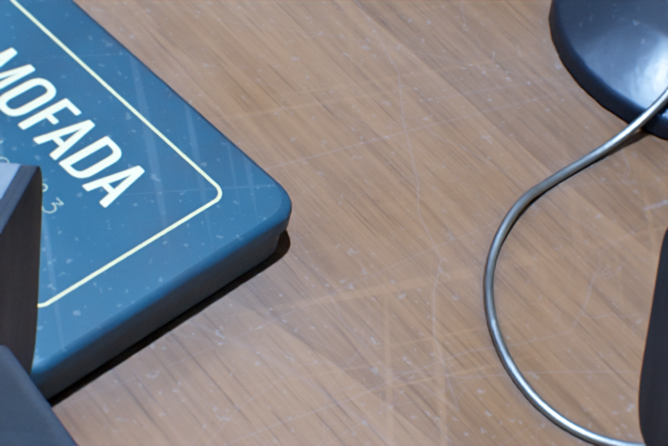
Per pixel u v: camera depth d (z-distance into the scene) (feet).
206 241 1.253
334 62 1.477
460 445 1.249
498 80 1.499
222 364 1.258
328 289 1.319
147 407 1.222
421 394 1.272
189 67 1.443
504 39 1.534
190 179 1.288
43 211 1.244
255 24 1.490
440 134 1.445
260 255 1.304
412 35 1.516
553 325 1.336
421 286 1.337
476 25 1.539
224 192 1.286
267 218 1.277
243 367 1.259
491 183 1.419
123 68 1.348
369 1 1.534
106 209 1.255
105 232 1.242
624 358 1.327
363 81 1.468
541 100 1.492
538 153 1.451
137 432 1.208
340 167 1.401
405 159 1.419
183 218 1.263
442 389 1.278
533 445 1.260
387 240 1.361
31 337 0.573
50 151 1.281
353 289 1.324
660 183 1.454
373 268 1.340
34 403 0.344
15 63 1.331
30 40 1.350
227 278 1.288
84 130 1.299
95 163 1.281
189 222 1.261
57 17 1.371
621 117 1.497
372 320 1.308
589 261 1.384
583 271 1.376
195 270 1.236
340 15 1.516
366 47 1.496
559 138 1.467
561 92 1.503
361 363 1.280
